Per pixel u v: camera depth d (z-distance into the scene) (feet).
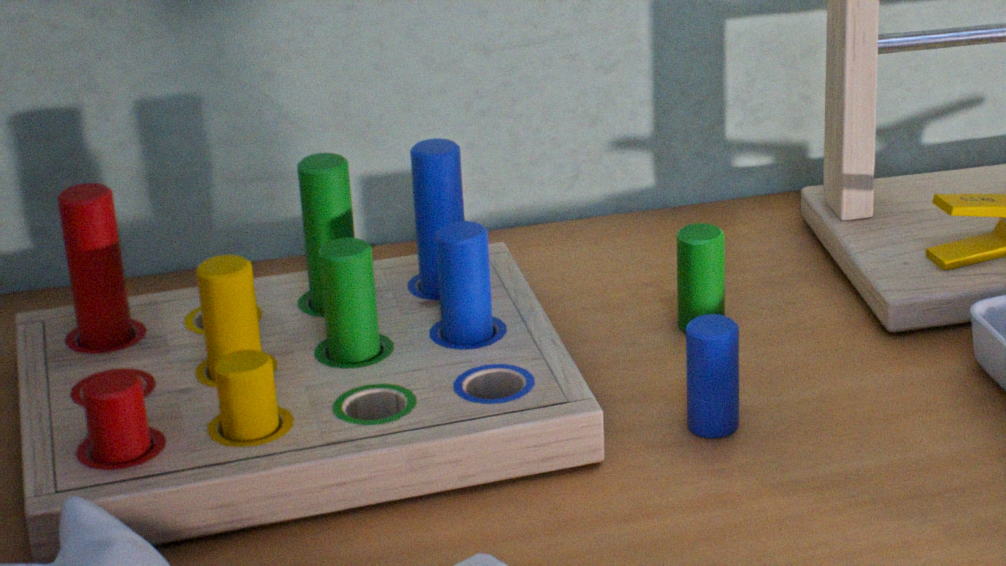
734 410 2.744
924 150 3.614
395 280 2.993
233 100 3.164
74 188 2.743
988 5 3.537
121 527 2.035
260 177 3.229
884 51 3.186
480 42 3.258
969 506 2.591
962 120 3.615
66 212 2.710
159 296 2.940
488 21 3.248
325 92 3.207
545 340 2.818
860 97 3.167
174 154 3.168
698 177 3.487
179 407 2.639
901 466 2.681
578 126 3.375
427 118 3.281
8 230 3.130
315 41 3.168
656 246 3.320
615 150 3.415
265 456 2.527
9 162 3.088
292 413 2.626
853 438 2.748
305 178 2.816
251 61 3.148
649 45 3.357
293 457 2.524
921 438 2.749
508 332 2.840
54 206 3.139
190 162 3.181
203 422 2.603
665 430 2.766
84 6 3.031
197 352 2.780
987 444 2.735
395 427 2.594
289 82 3.181
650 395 2.856
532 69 3.306
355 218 3.311
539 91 3.326
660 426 2.776
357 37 3.188
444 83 3.266
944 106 3.591
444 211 2.896
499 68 3.287
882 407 2.828
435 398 2.664
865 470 2.672
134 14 3.060
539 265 3.250
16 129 3.072
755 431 2.765
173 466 2.503
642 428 2.771
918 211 3.291
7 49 3.019
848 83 3.151
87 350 2.783
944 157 3.634
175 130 3.153
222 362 2.553
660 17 3.343
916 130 3.592
